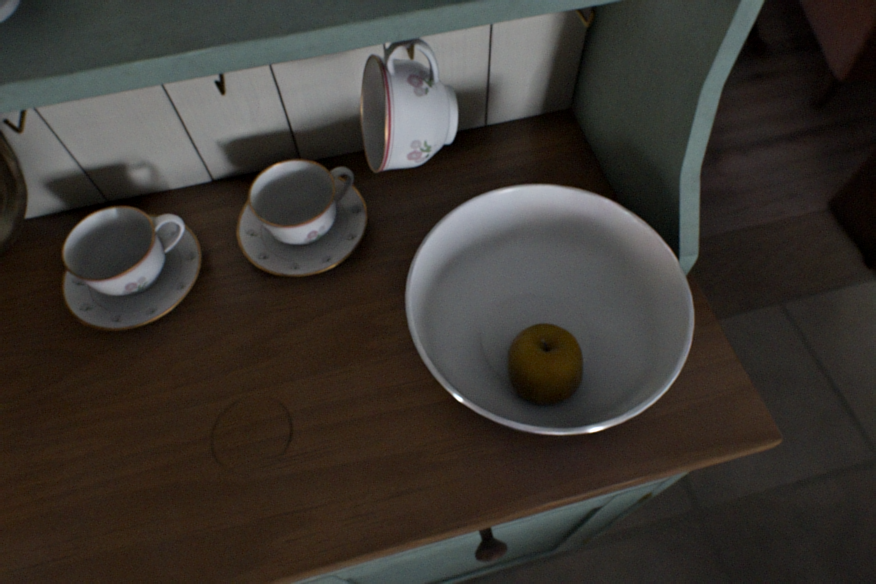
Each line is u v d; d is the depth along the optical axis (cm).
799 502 138.6
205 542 50.9
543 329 53.9
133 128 62.1
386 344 60.0
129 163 65.8
